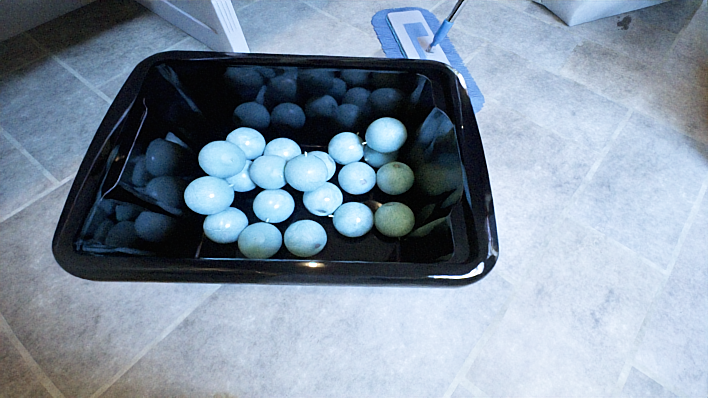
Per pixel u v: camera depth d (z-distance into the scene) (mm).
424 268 300
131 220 383
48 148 647
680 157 689
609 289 550
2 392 453
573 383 482
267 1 901
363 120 567
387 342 500
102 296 518
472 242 327
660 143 706
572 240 591
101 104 706
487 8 919
